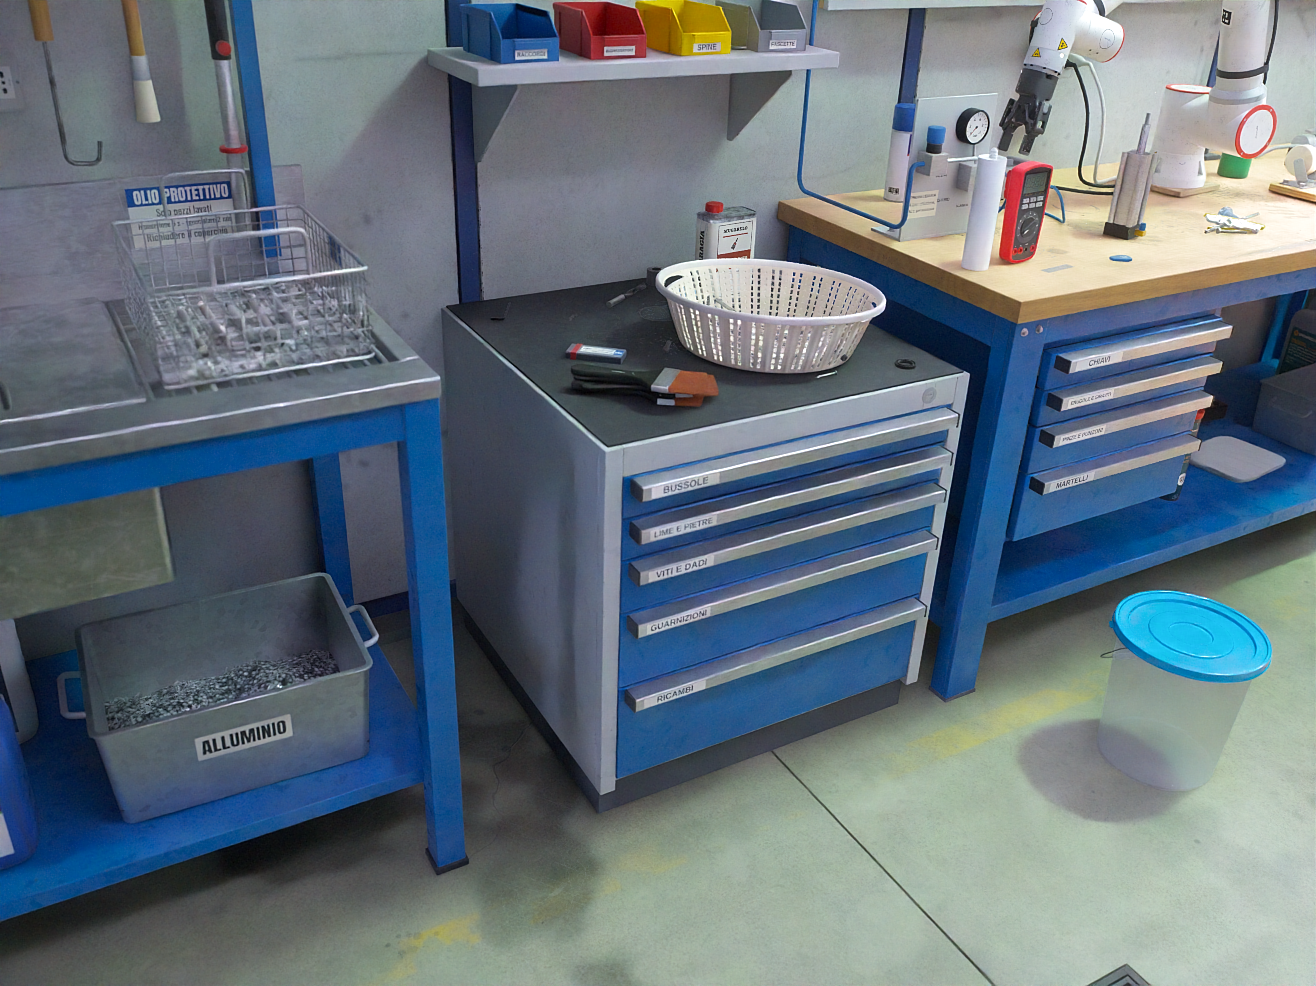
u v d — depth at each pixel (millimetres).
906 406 2007
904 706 2414
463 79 1919
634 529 1798
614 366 2012
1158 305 2220
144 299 1506
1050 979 1826
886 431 1961
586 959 1828
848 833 2097
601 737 1984
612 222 2371
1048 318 2077
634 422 1813
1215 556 3003
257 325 1722
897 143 2517
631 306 2290
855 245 2351
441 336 2291
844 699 2323
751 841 2063
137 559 1548
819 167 2568
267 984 1767
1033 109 2347
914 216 2284
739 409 1871
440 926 1875
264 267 1949
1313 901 1987
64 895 1677
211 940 1835
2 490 1363
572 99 2216
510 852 2020
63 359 1559
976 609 2346
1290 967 1863
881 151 2634
